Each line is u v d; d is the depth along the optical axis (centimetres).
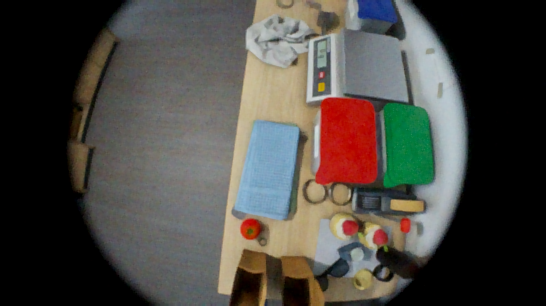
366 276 47.2
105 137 149.1
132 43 170.5
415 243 44.8
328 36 55.8
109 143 147.9
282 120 57.3
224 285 47.2
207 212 136.3
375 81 48.1
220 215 135.9
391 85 47.9
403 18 56.3
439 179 40.6
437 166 41.9
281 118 57.5
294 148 52.4
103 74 161.3
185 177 141.9
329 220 50.9
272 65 61.4
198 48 167.1
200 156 145.4
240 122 57.2
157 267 126.8
